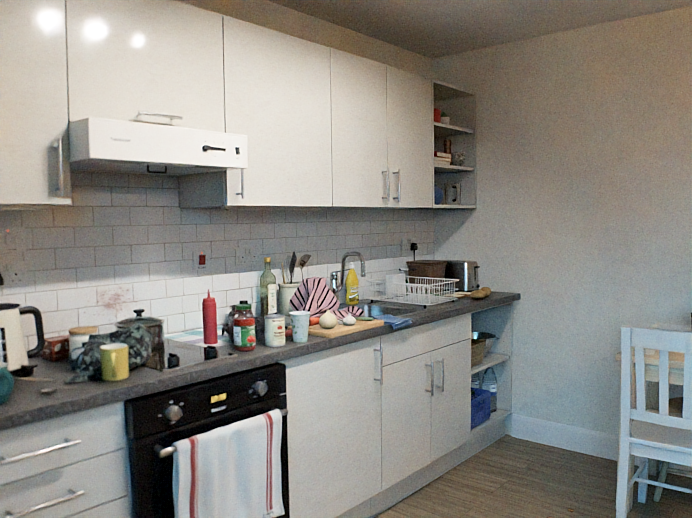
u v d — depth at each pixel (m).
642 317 3.136
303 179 2.564
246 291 2.764
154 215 2.388
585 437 3.359
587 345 3.340
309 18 3.019
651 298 3.100
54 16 1.742
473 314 3.767
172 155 1.924
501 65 3.571
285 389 2.098
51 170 1.758
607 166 3.206
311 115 2.586
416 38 3.435
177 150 1.938
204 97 2.163
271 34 2.394
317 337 2.332
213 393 1.861
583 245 3.320
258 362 2.027
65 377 1.763
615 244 3.205
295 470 2.209
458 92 3.586
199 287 2.565
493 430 3.572
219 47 2.204
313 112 2.595
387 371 2.623
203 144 2.014
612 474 3.077
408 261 3.601
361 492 2.515
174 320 2.476
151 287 2.389
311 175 2.600
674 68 2.952
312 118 2.591
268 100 2.396
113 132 1.767
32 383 1.697
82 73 1.816
